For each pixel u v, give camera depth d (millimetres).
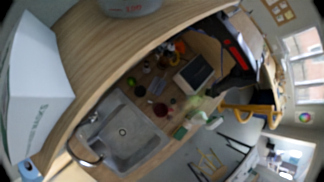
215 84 522
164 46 281
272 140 1980
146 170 569
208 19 156
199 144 1603
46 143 57
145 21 88
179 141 620
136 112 580
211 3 109
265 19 691
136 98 587
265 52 941
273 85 941
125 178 536
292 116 952
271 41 858
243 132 1838
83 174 1006
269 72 923
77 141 489
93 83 77
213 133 1662
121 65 83
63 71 67
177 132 588
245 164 762
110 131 700
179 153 1531
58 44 67
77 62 74
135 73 592
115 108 561
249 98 1908
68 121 69
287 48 630
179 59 625
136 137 735
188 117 571
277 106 994
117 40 82
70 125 70
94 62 78
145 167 570
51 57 51
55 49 61
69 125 69
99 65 79
